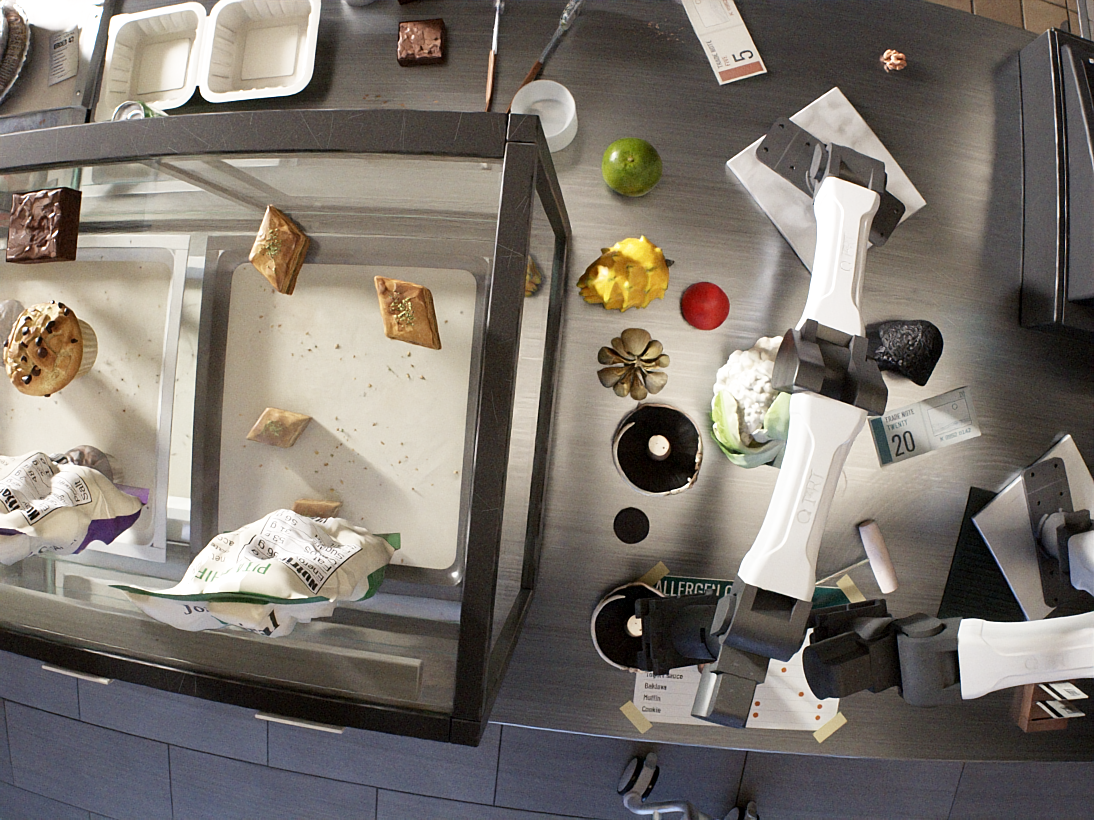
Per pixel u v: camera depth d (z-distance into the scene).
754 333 1.057
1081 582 0.858
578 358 1.086
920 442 1.048
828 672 0.793
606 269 1.000
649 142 1.038
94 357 0.630
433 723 0.641
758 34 0.999
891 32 0.975
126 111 0.952
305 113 0.590
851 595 1.085
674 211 1.047
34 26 1.088
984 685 0.709
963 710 1.088
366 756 2.181
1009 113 0.969
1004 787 2.005
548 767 2.130
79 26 1.080
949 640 0.721
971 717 1.088
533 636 1.140
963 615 1.069
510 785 2.148
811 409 0.742
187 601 0.496
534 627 1.139
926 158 0.996
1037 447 1.029
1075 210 0.861
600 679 1.138
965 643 0.714
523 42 1.036
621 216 1.056
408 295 0.579
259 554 0.534
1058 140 0.869
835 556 1.082
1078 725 1.070
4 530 0.486
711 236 1.046
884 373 1.044
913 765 2.026
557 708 1.150
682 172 1.039
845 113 0.989
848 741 1.113
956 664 0.740
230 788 2.246
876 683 0.792
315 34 1.020
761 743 1.126
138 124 0.604
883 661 0.790
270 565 0.501
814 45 0.992
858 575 1.082
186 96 1.050
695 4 0.998
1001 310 1.012
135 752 2.269
